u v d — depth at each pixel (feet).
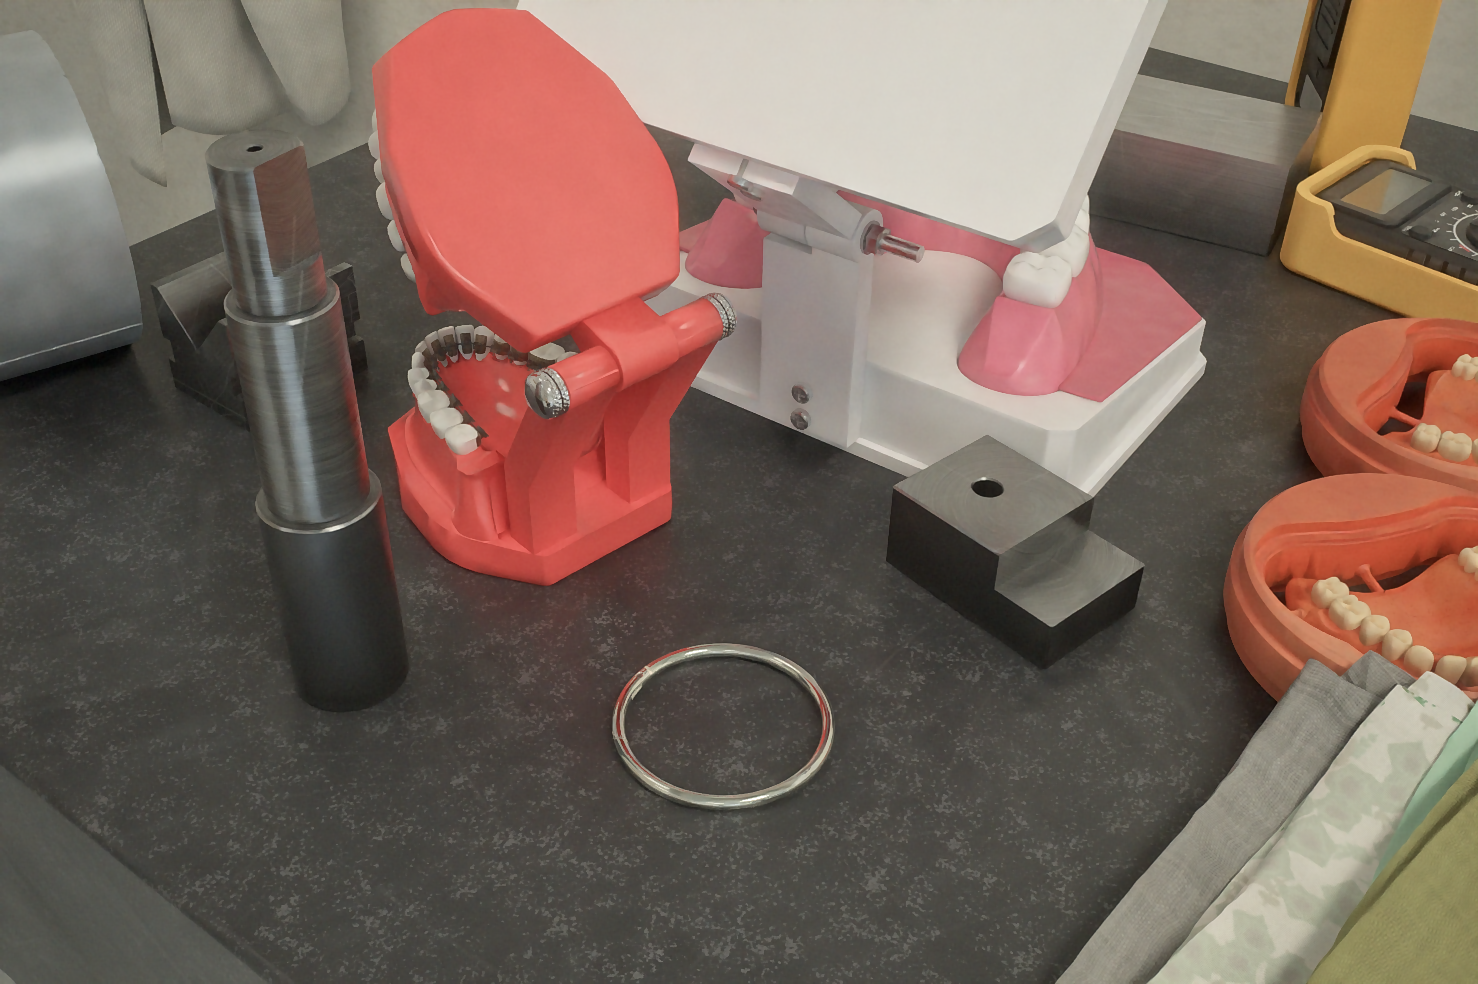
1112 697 1.325
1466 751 1.189
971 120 1.221
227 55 4.052
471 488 1.406
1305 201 1.871
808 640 1.378
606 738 1.279
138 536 1.484
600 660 1.354
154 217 5.416
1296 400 1.699
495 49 1.302
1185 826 1.211
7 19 5.387
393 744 1.270
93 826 1.199
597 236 1.302
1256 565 1.359
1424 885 1.070
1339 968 1.007
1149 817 1.218
